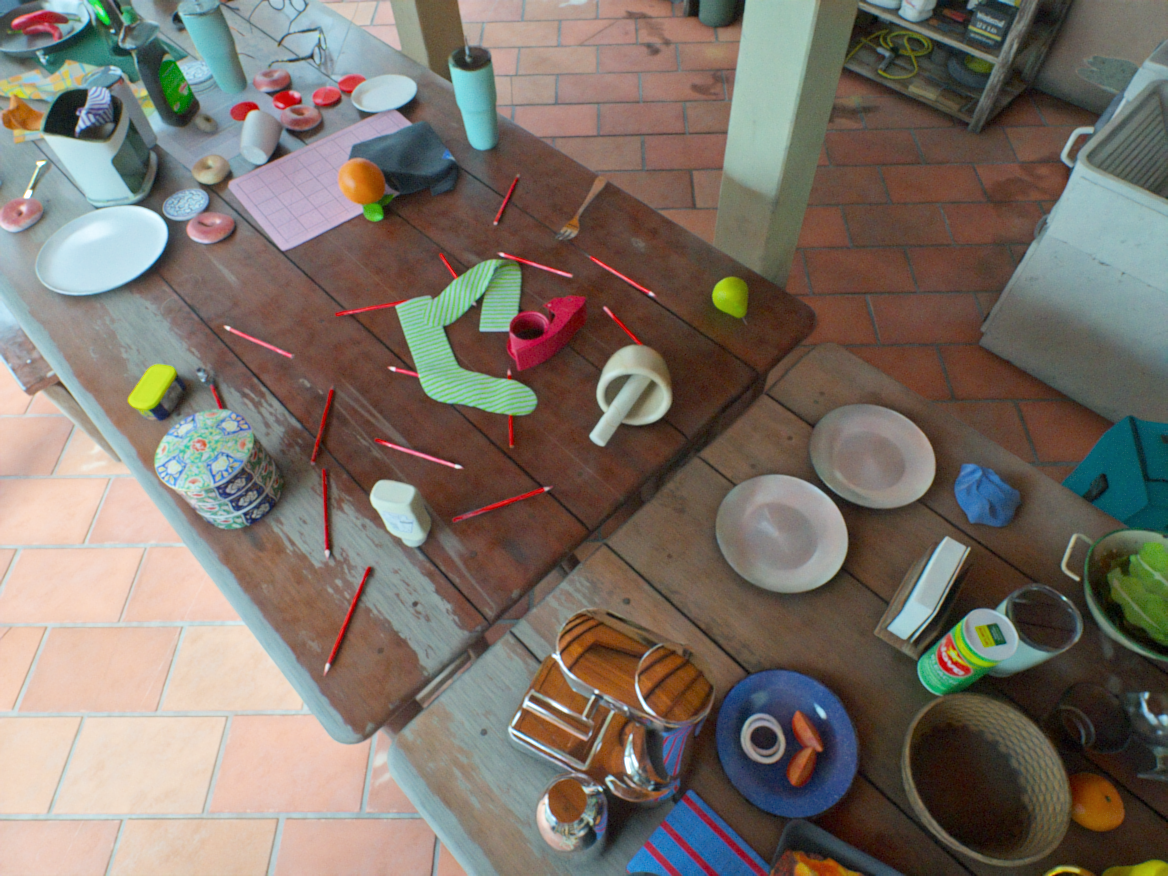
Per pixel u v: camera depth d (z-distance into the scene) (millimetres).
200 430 1185
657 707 698
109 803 1754
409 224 1674
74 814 1747
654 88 3283
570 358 1440
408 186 1690
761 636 1146
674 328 1475
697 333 1466
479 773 1051
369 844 1692
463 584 1192
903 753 980
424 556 1220
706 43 3469
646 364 1261
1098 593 1143
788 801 1006
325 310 1528
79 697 1893
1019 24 2687
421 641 1142
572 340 1465
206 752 1811
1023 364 2363
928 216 2783
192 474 1144
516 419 1364
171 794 1761
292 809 1737
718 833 1000
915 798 948
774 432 1352
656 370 1262
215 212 1706
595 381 1407
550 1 3719
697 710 696
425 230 1653
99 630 1988
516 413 1361
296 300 1546
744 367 1417
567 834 798
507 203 1695
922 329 2482
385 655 1132
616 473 1296
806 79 1775
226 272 1598
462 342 1470
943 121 3096
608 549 1234
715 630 1154
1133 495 1553
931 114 3124
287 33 2070
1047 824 951
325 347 1474
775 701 1091
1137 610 1080
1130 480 1571
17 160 1833
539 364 1434
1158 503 1504
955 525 1241
